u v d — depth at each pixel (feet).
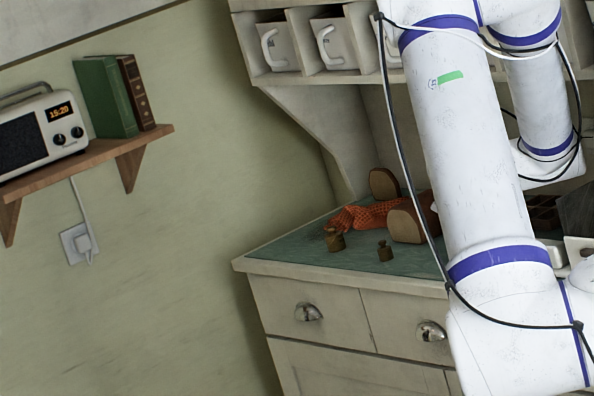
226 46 13.278
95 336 12.539
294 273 11.861
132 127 12.102
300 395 12.607
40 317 12.210
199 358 13.200
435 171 7.861
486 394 7.357
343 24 11.535
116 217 12.634
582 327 7.281
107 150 11.869
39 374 12.217
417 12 8.162
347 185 13.133
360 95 13.132
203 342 13.222
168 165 12.942
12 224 11.775
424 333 10.935
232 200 13.371
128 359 12.746
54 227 12.268
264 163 13.577
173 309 13.017
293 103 12.683
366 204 12.983
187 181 13.068
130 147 11.966
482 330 7.352
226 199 13.330
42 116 11.704
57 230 12.286
